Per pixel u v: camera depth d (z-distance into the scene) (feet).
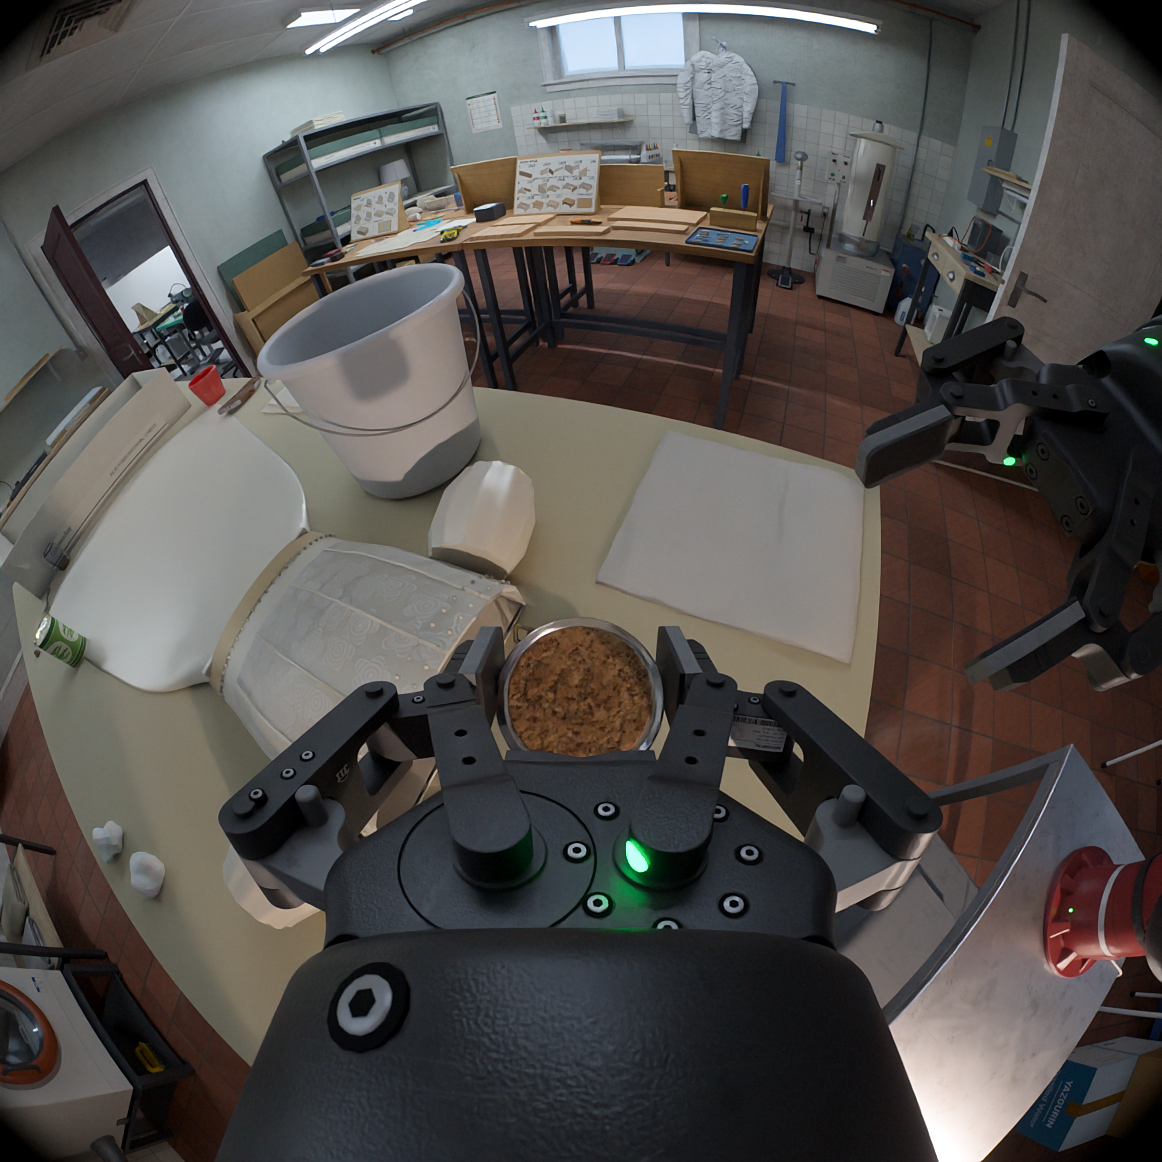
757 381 6.912
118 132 2.807
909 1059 0.772
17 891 2.116
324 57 5.574
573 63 6.990
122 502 2.751
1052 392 0.272
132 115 2.784
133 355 5.111
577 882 0.186
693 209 5.177
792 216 8.152
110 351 5.535
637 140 8.580
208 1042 2.257
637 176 4.980
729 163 4.244
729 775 1.312
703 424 6.371
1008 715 3.500
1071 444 0.265
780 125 6.591
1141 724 2.761
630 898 0.176
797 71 5.179
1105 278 1.968
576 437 2.227
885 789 0.218
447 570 1.543
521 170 5.043
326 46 3.258
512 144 9.666
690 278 9.708
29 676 1.858
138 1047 1.752
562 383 7.303
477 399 2.528
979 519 4.947
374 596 1.418
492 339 8.585
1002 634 4.013
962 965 0.942
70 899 2.948
